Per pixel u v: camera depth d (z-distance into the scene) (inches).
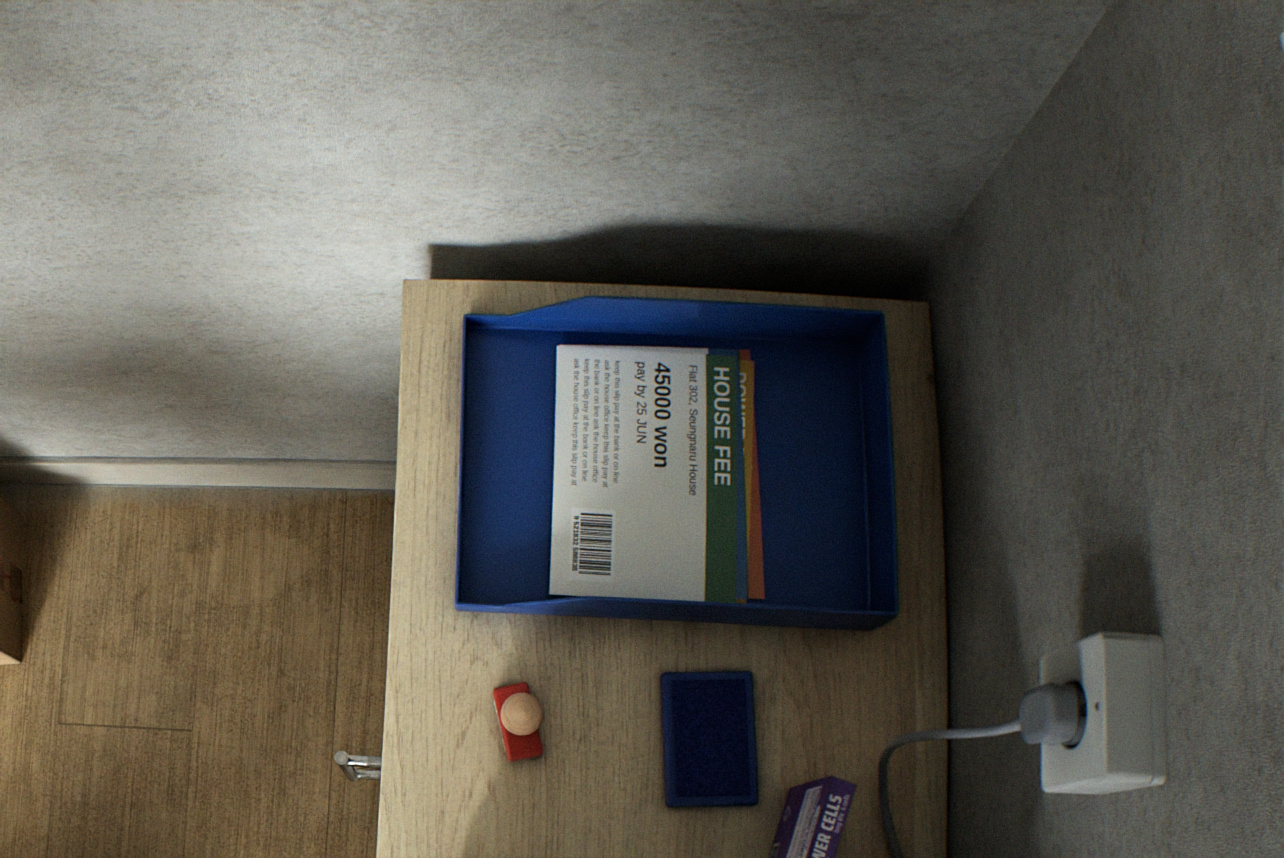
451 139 35.90
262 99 34.78
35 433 65.58
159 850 68.91
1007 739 32.64
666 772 37.91
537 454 40.18
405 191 39.16
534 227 40.52
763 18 28.38
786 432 38.74
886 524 36.14
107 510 72.03
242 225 42.37
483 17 30.06
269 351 52.98
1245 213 20.54
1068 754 26.17
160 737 69.73
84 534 72.09
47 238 44.25
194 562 70.68
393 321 48.97
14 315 51.07
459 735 39.62
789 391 38.89
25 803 70.65
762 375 39.12
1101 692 24.70
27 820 70.50
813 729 37.57
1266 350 20.22
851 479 38.16
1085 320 27.86
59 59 33.44
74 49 32.93
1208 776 22.39
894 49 28.55
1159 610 24.60
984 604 34.58
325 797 67.64
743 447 38.84
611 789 38.53
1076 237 28.04
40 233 43.90
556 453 39.86
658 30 29.57
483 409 40.70
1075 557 28.75
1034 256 30.60
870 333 37.45
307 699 68.51
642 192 37.47
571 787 38.77
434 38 31.17
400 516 40.88
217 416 61.26
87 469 69.67
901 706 37.12
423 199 39.54
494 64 31.99
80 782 70.22
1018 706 32.00
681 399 39.32
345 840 67.14
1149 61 23.57
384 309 47.98
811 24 28.25
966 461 36.00
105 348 53.93
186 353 53.87
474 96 33.58
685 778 37.63
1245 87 20.00
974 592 35.35
